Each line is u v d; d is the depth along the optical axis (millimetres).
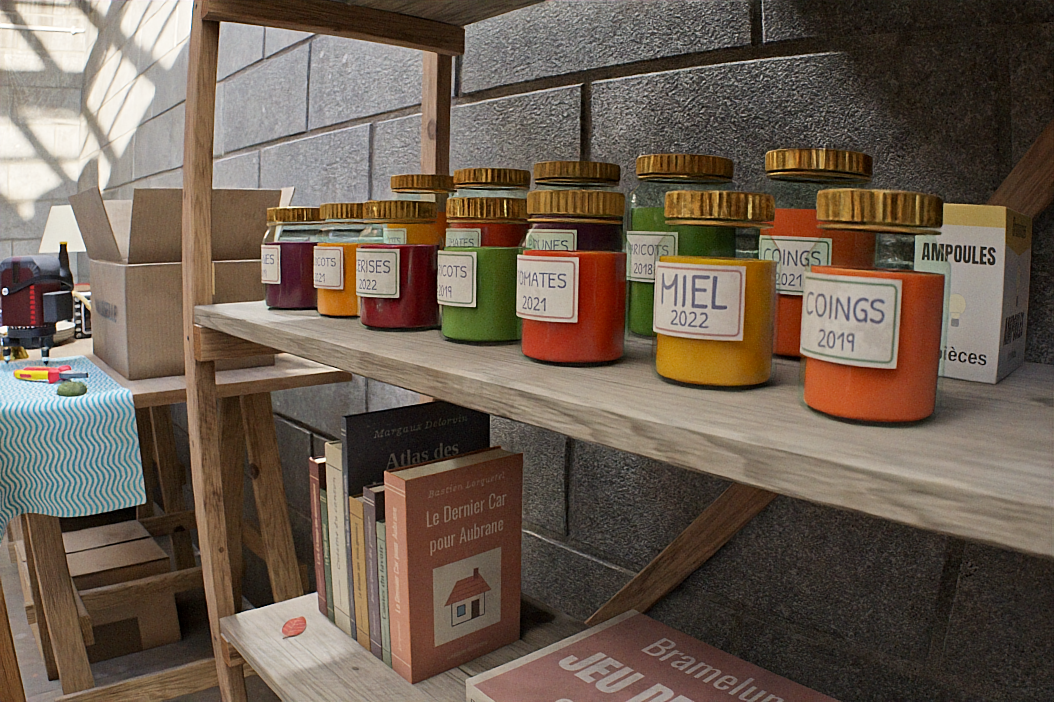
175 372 1216
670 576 823
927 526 256
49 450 969
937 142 598
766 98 726
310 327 655
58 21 3308
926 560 628
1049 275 533
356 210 708
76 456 995
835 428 329
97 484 1018
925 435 313
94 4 3279
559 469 990
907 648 640
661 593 834
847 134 665
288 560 1434
